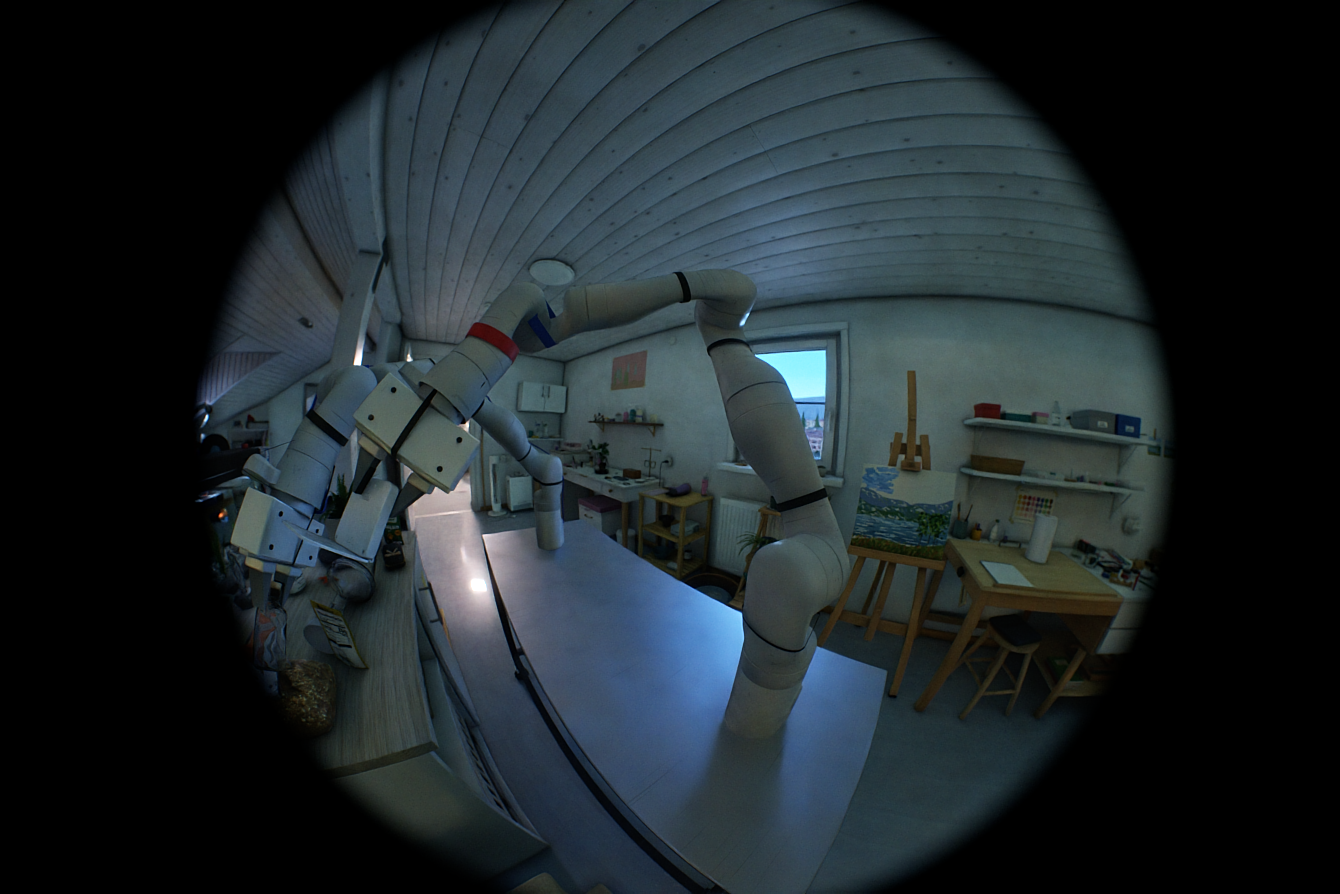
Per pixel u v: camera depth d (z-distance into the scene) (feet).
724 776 0.584
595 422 9.570
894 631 2.774
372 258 1.874
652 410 8.361
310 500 0.381
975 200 1.190
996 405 2.604
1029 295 1.956
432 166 1.202
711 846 0.275
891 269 3.210
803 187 2.119
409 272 3.032
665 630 1.598
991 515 2.955
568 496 9.895
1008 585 1.551
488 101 0.758
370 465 0.490
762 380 0.968
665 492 7.005
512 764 1.386
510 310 0.833
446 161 1.233
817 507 0.886
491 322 0.800
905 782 0.976
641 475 8.607
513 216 2.562
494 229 2.731
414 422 0.586
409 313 4.662
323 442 0.460
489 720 1.869
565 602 1.760
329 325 5.174
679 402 7.659
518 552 2.394
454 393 0.680
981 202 1.160
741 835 0.312
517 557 2.290
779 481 0.962
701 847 0.273
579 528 3.305
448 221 2.211
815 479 0.904
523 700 2.399
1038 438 2.313
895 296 3.971
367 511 0.456
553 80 0.772
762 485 6.128
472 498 9.248
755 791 0.499
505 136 1.239
